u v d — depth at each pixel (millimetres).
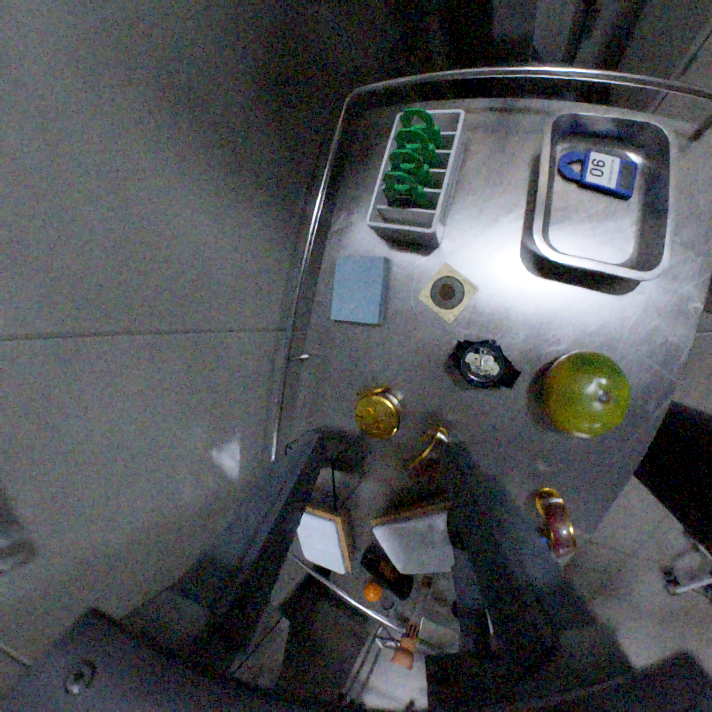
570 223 176
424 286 259
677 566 524
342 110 230
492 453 237
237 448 376
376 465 309
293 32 187
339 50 253
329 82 271
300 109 257
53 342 130
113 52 84
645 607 573
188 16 105
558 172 173
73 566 150
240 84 180
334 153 246
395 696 1442
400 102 449
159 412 239
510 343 221
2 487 98
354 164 283
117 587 198
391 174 182
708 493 215
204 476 322
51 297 122
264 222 292
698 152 100
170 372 242
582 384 147
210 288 258
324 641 1213
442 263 246
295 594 1589
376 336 293
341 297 294
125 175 140
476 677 79
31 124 69
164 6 88
